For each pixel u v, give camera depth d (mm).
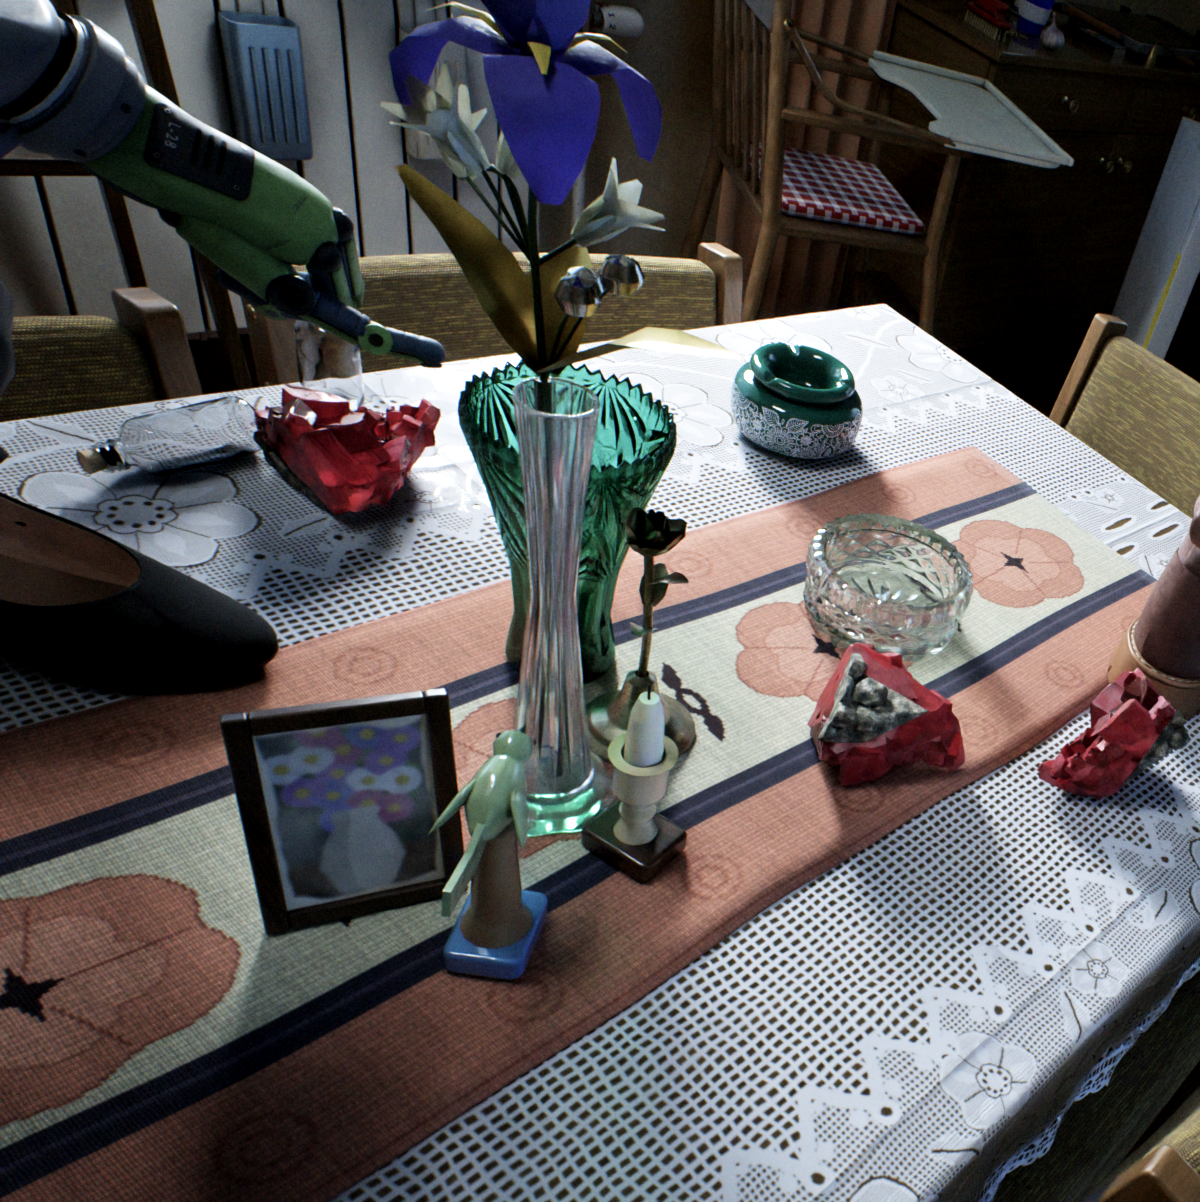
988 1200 769
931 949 676
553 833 640
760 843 686
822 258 2592
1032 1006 669
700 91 2274
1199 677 910
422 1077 519
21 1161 444
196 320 1723
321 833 536
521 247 476
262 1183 467
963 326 2719
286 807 521
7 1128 451
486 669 711
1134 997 753
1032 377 3105
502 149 458
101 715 596
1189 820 843
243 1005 515
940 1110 601
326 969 540
